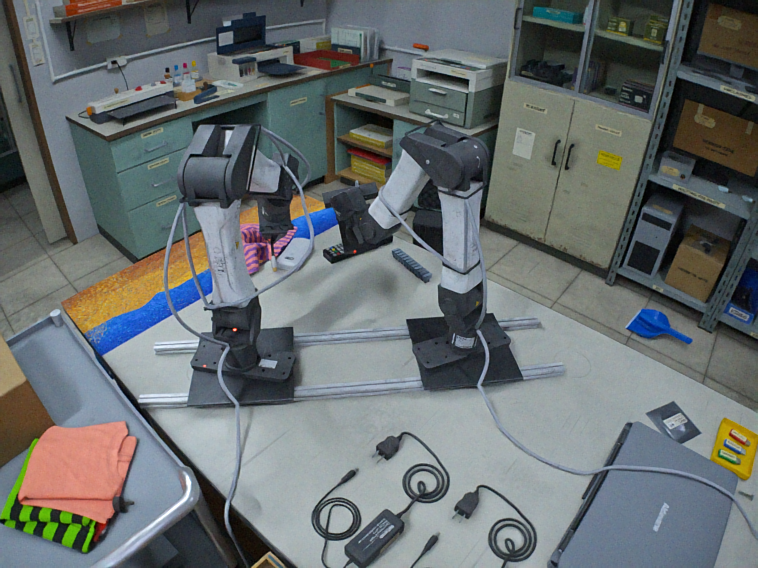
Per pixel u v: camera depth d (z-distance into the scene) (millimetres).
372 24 3185
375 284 1176
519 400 898
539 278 2502
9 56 2008
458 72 2359
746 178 2095
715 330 2192
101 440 719
